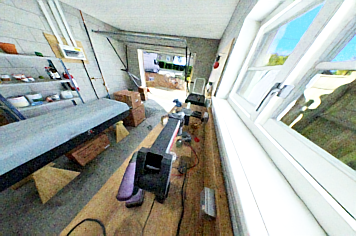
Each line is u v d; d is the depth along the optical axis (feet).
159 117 9.021
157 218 1.287
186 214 1.362
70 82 6.807
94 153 4.572
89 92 8.520
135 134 6.508
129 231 1.158
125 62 11.489
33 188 3.357
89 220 1.183
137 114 7.006
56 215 2.887
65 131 3.070
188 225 1.270
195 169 1.994
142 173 0.653
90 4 5.644
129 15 6.285
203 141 2.817
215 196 1.130
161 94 15.964
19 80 4.873
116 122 5.122
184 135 1.781
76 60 7.115
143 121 8.049
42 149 2.642
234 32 3.087
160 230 1.198
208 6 4.230
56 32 5.884
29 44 5.152
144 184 0.659
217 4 4.020
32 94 5.277
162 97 14.595
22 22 4.821
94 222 1.182
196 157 2.270
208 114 3.301
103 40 8.597
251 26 2.352
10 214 2.786
